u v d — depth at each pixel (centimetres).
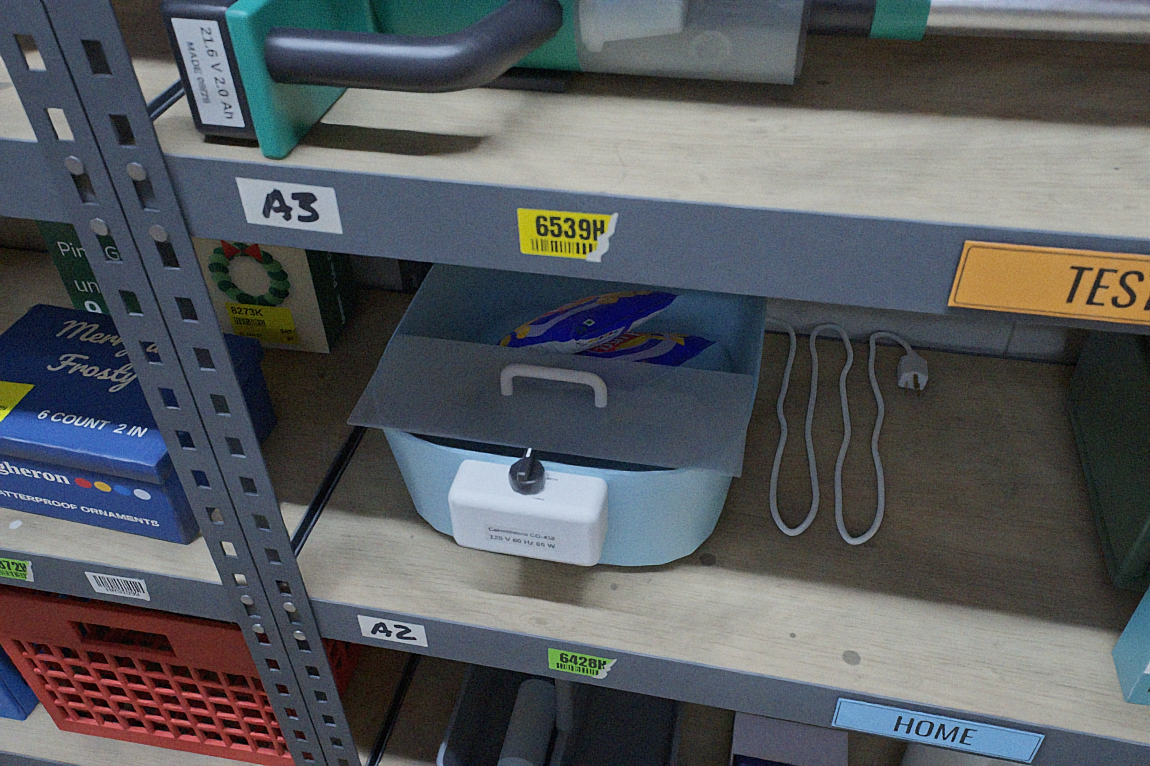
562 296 109.0
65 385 90.6
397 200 56.0
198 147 58.4
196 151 58.0
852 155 55.8
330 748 101.7
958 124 58.2
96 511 90.2
